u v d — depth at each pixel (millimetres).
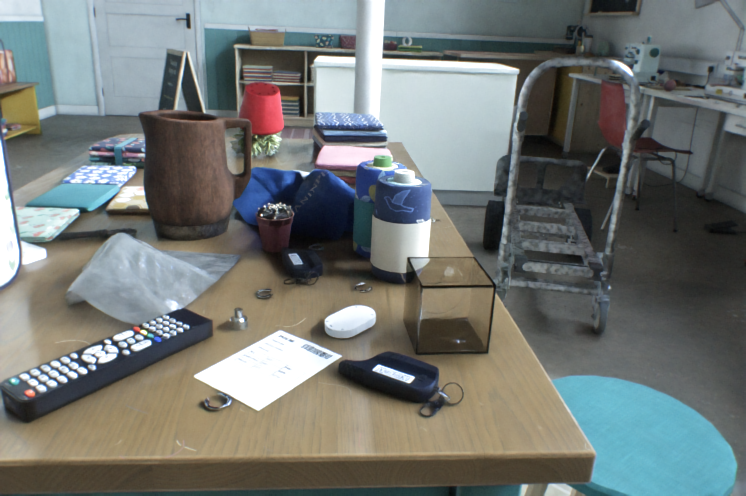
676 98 3590
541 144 6046
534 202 3130
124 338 579
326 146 1386
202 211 877
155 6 6234
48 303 686
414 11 6430
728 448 927
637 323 2395
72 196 1033
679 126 4750
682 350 2205
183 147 846
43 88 6208
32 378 510
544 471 485
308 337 638
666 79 3982
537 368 599
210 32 6346
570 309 2489
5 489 453
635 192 4121
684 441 938
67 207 992
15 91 5311
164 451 463
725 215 3908
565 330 2313
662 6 5016
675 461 893
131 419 497
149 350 564
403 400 538
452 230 992
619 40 5739
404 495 557
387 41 6310
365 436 489
